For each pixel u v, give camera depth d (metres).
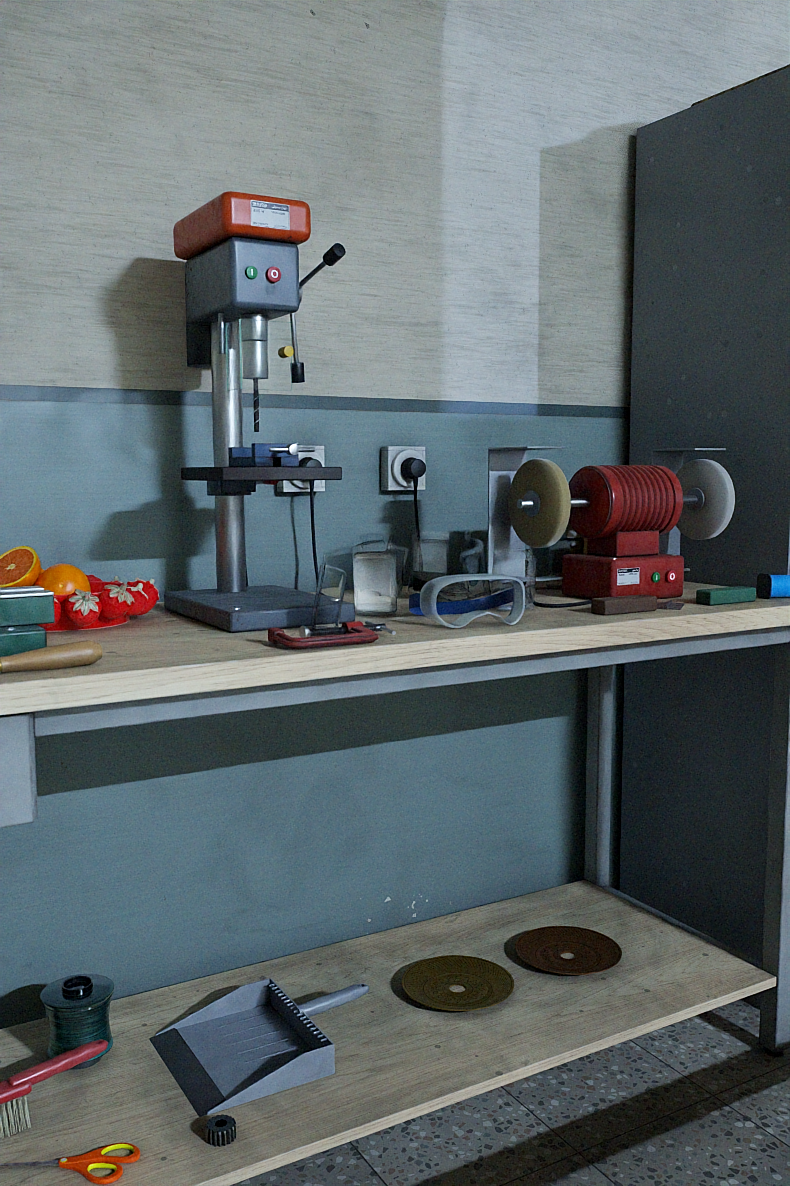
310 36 1.876
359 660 1.346
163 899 1.903
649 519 1.826
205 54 1.785
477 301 2.111
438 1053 1.657
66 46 1.672
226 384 1.664
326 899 2.076
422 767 2.159
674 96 2.315
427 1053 1.657
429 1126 1.730
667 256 2.185
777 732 1.867
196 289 1.623
